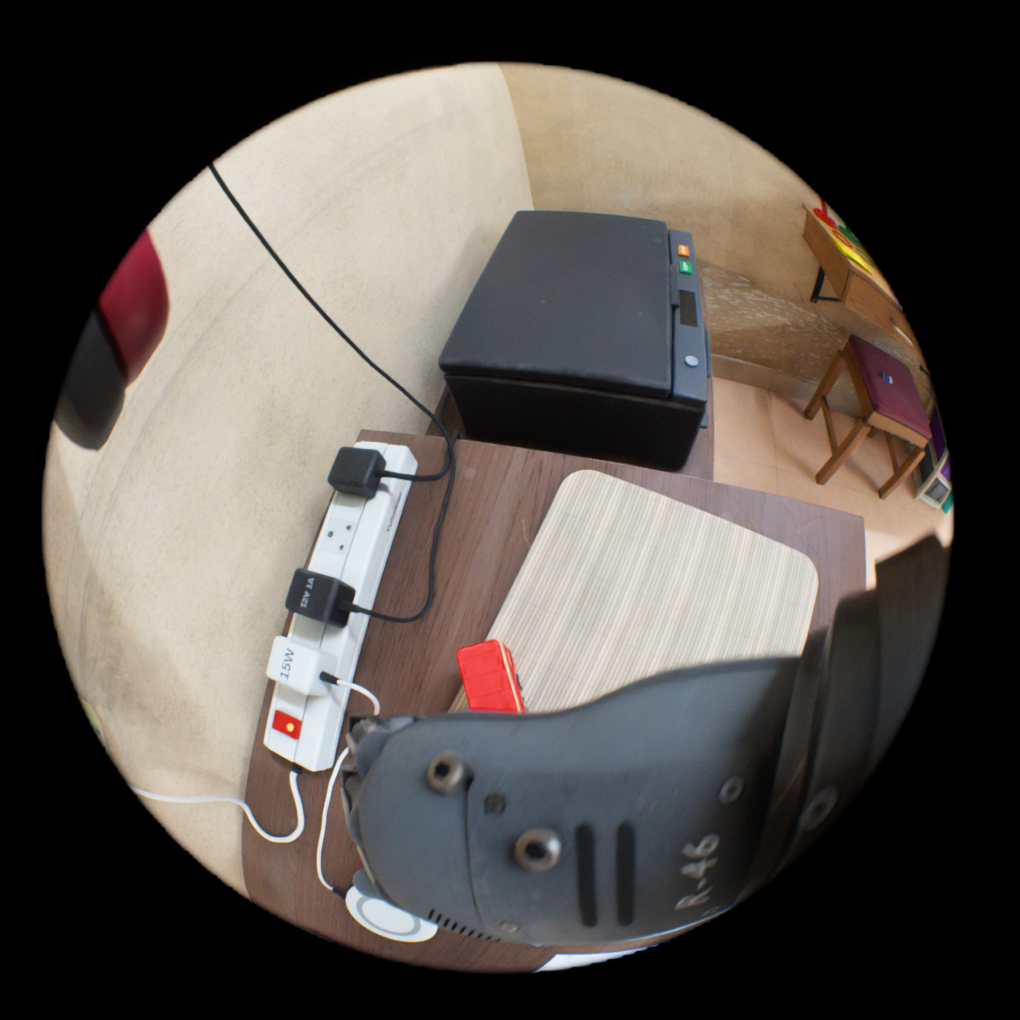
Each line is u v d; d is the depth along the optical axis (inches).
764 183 21.85
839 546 11.88
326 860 10.50
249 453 12.31
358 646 13.31
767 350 42.66
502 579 13.86
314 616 11.50
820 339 36.60
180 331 8.26
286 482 14.42
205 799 8.62
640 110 19.87
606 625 12.51
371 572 13.67
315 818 11.30
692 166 24.65
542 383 17.52
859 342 29.66
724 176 23.96
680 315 17.30
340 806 11.45
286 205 9.99
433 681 12.88
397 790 2.29
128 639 7.92
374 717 4.10
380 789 2.39
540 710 11.83
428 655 13.25
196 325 8.76
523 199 32.35
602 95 19.28
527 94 21.38
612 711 2.03
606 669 11.97
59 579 5.08
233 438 11.47
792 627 11.15
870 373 28.02
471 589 13.90
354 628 12.95
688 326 16.97
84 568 6.30
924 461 34.27
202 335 9.12
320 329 14.17
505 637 12.91
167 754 8.73
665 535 13.27
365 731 3.54
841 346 35.41
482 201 24.42
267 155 7.61
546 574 13.49
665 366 15.60
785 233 26.50
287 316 12.30
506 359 17.02
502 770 2.00
